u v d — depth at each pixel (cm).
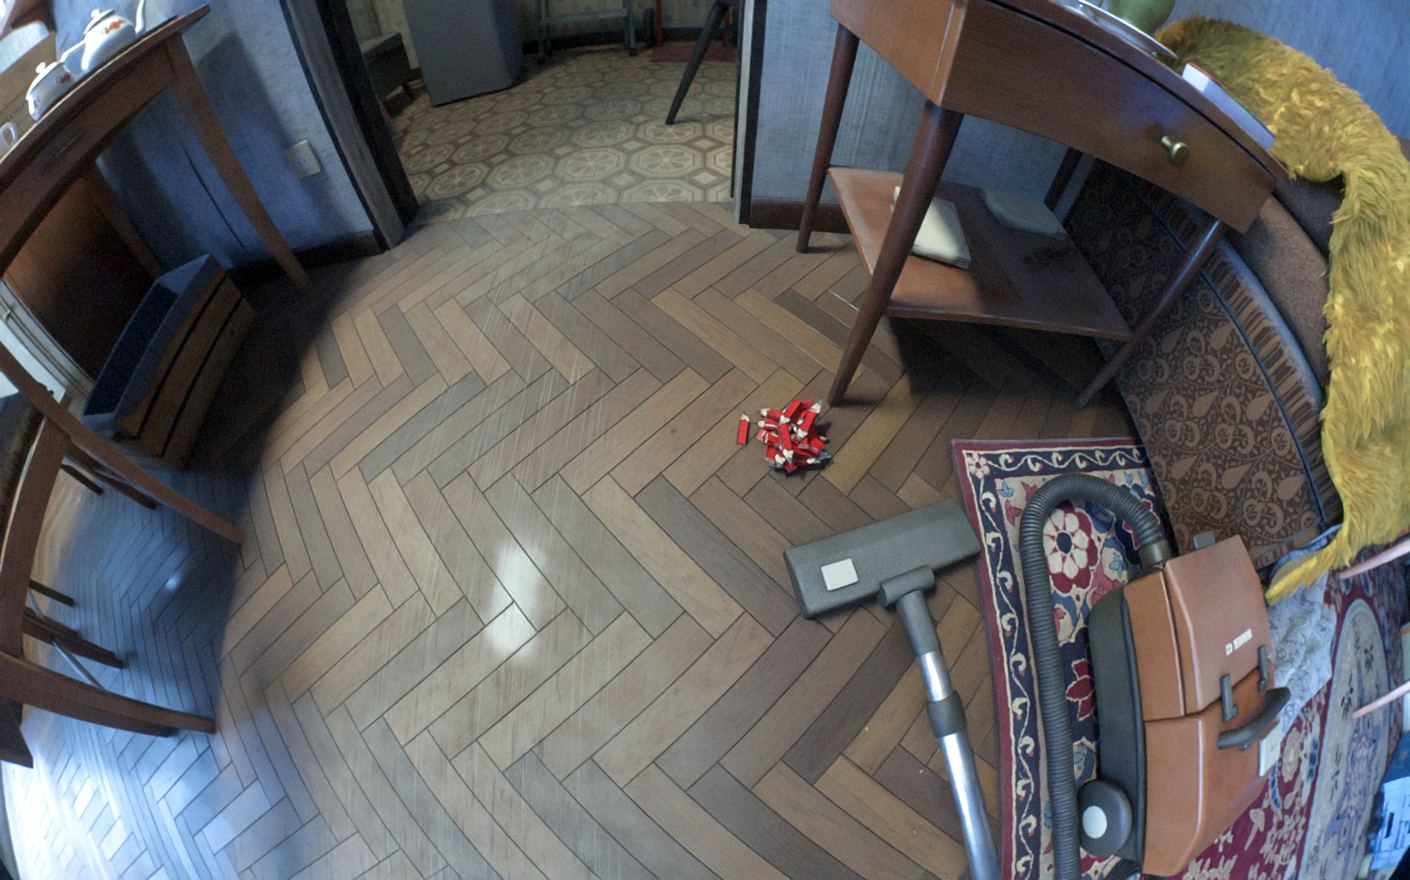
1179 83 19.0
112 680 30.8
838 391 65.5
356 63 61.8
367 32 143.0
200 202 65.1
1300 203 21.5
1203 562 31.8
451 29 120.2
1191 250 37.8
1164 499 53.3
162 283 63.0
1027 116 27.7
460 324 78.0
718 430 66.6
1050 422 67.8
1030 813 35.6
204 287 62.8
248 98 49.9
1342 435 17.1
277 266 88.1
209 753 32.6
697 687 48.5
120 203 51.7
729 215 94.6
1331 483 19.3
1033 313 53.5
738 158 82.2
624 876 35.6
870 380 71.7
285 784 34.4
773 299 80.9
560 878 34.8
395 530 57.2
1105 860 28.1
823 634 51.7
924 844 36.3
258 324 81.5
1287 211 25.3
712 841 38.4
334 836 32.2
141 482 33.7
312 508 58.0
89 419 38.7
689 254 87.3
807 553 54.0
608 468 63.3
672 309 79.2
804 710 46.8
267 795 32.5
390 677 46.3
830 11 49.3
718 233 91.0
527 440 65.5
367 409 68.1
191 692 37.2
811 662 50.1
